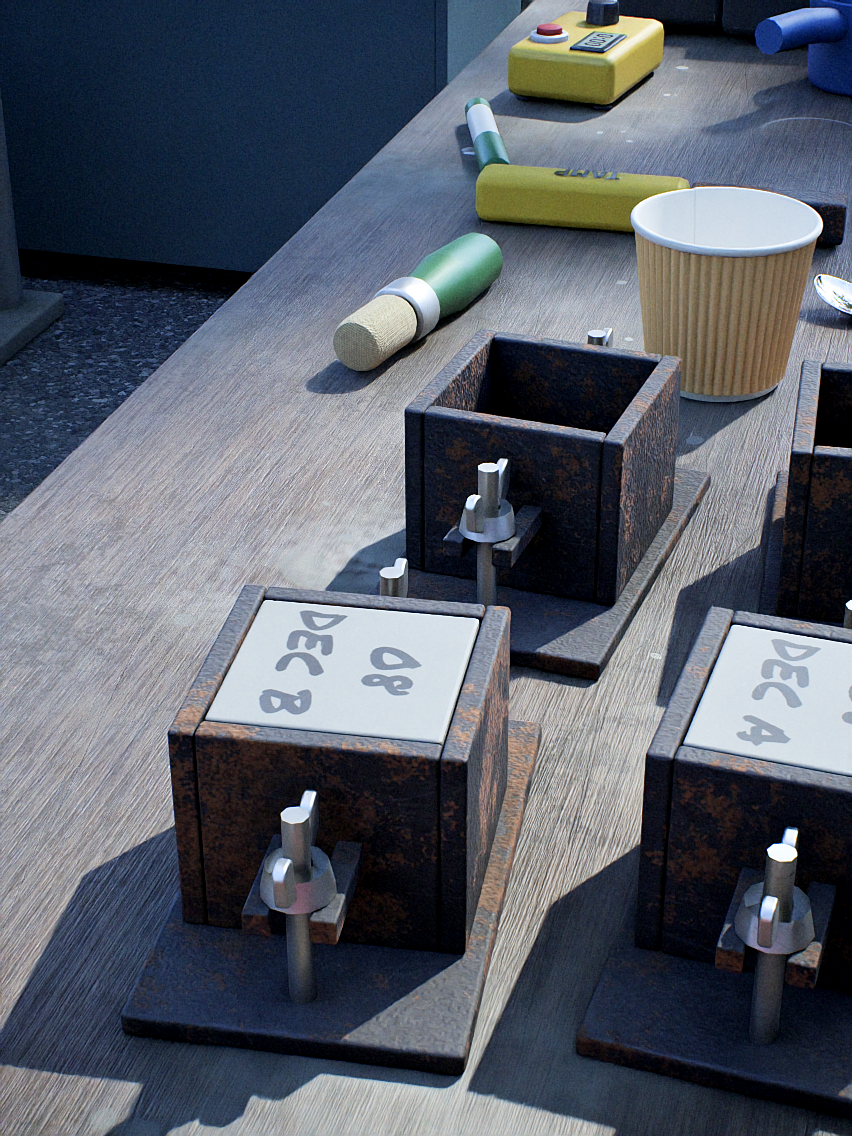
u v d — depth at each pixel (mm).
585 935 600
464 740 555
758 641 601
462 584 773
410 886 571
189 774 565
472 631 607
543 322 1030
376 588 771
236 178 3256
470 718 564
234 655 598
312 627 610
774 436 908
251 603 622
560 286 1075
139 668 735
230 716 566
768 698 573
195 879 584
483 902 602
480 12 3214
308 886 536
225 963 578
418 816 558
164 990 568
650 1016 557
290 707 570
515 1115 535
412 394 951
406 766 550
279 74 3149
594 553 749
